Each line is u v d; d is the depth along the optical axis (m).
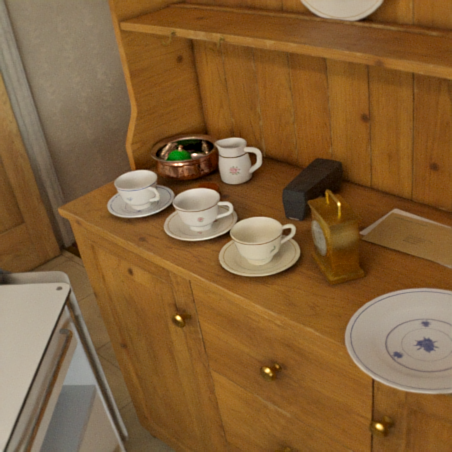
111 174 3.082
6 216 2.612
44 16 2.550
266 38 1.079
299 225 1.242
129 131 1.468
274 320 1.039
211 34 1.157
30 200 2.651
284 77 1.338
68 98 2.771
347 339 0.922
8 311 1.124
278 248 1.124
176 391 1.530
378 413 0.991
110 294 1.519
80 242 1.464
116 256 1.365
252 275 1.095
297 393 1.133
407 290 0.999
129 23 1.308
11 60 2.406
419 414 0.931
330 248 1.037
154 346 1.478
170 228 1.263
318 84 1.283
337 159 1.355
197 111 1.575
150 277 1.318
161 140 1.529
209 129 1.605
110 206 1.367
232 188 1.402
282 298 1.059
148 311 1.398
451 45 0.945
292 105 1.366
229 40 1.133
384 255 1.125
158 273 1.268
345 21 1.103
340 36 1.042
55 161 2.839
